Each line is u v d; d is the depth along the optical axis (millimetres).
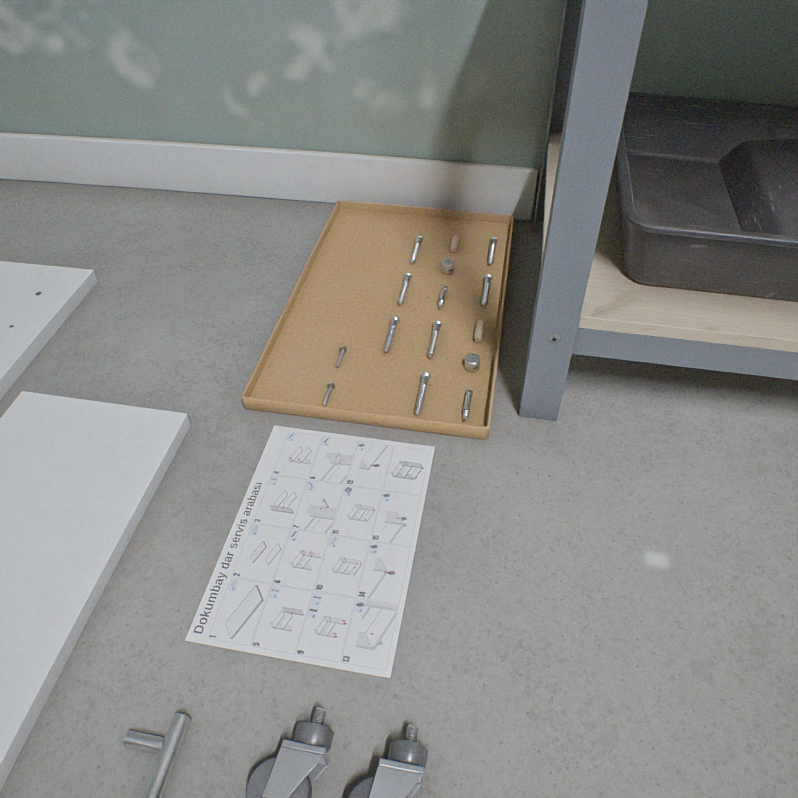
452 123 812
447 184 859
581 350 566
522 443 607
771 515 549
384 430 618
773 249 519
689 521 546
